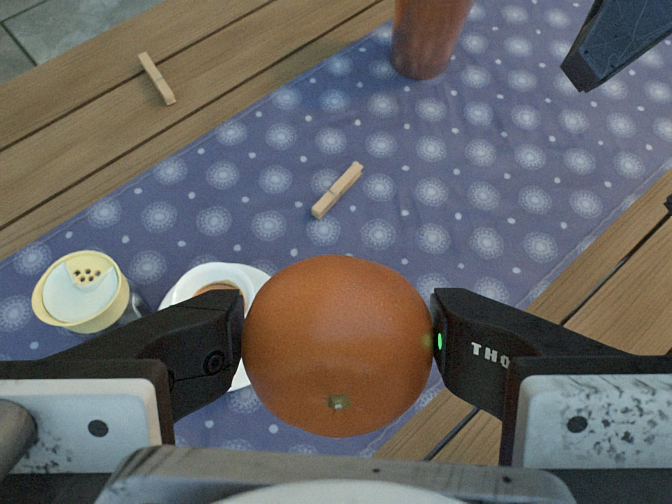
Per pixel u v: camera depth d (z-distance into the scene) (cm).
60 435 7.4
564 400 7.3
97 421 7.3
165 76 59.5
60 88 58.1
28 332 46.4
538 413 7.3
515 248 52.0
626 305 50.0
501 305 13.2
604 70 11.2
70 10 162.4
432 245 51.8
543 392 7.2
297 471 5.7
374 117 58.2
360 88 59.9
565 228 53.3
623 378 7.5
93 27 159.8
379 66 61.4
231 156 55.2
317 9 65.1
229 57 61.1
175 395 12.1
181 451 5.9
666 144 58.4
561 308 49.6
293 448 43.3
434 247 51.7
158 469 5.6
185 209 52.3
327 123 57.6
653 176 56.4
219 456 5.8
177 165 54.5
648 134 58.9
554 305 49.7
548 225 53.3
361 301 12.2
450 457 43.6
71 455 7.5
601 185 55.7
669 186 56.1
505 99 60.1
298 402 12.8
